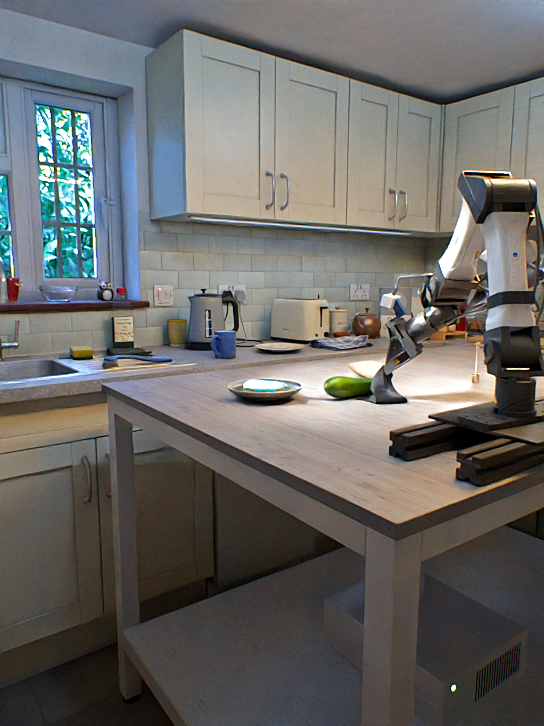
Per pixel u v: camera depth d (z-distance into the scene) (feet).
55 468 5.177
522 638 4.360
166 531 6.002
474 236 3.441
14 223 6.952
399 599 2.202
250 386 4.086
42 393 4.887
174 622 5.102
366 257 9.905
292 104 7.312
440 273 3.735
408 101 8.566
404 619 2.238
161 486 5.898
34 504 5.128
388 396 4.047
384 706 2.272
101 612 5.635
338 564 6.143
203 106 6.557
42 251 7.230
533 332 2.963
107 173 7.557
